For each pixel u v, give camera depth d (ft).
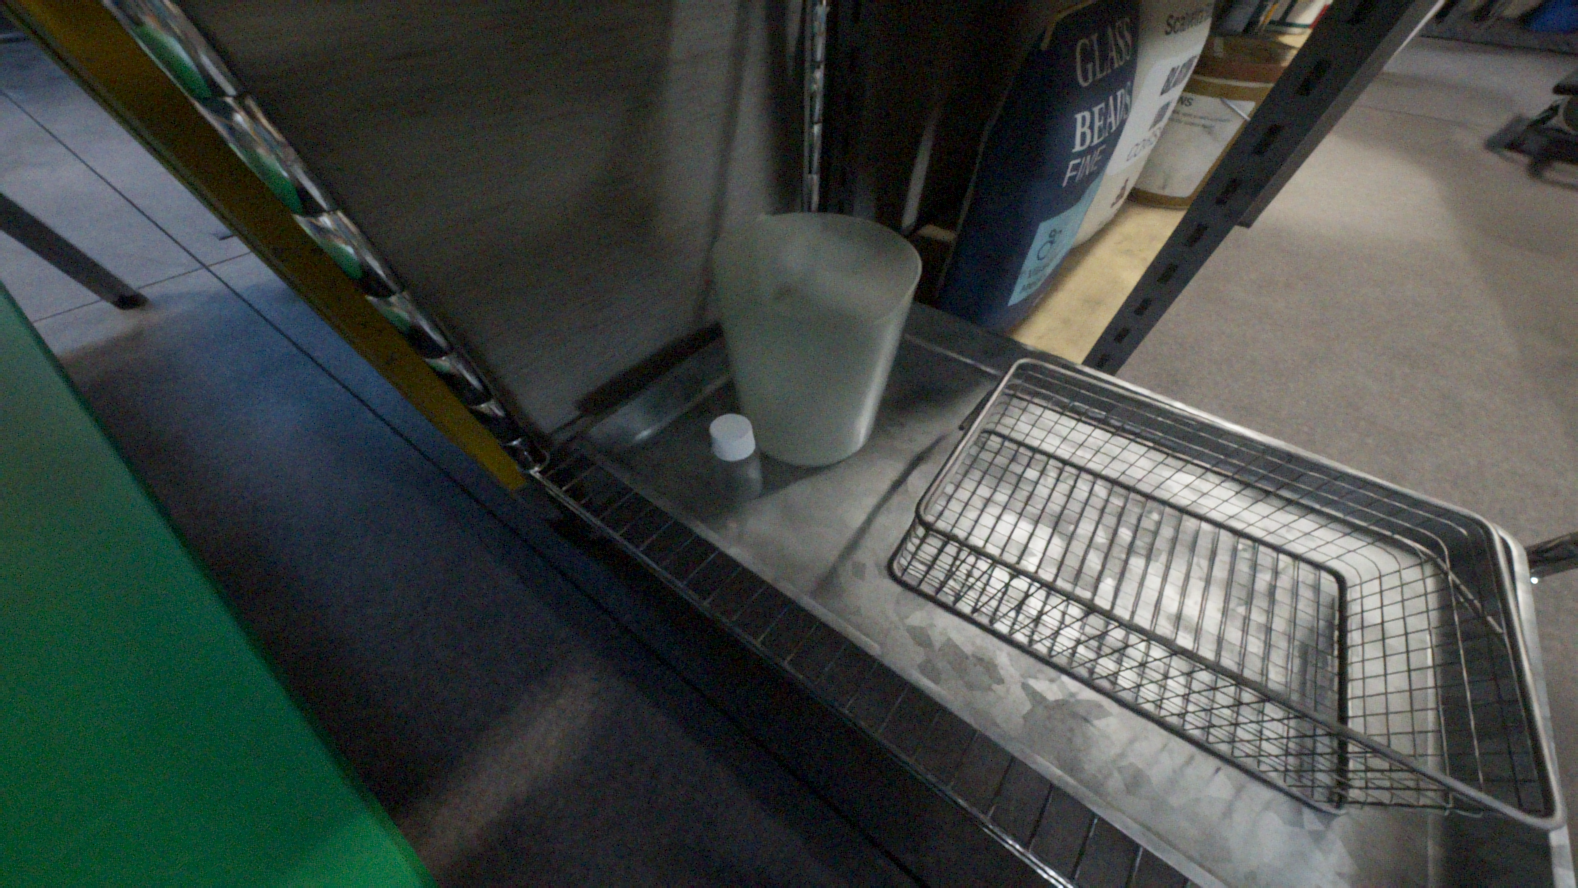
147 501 1.050
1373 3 0.928
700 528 1.129
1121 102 1.640
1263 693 0.750
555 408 1.541
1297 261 3.233
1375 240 3.436
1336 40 0.982
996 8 2.271
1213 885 0.744
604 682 1.517
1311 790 0.924
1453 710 1.007
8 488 1.064
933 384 1.646
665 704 1.480
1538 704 0.742
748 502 1.332
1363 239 3.442
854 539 1.263
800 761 1.391
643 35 1.141
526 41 0.977
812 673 1.543
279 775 0.741
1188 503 1.351
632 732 1.431
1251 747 0.976
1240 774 0.946
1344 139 4.744
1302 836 0.887
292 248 0.873
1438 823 0.898
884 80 1.921
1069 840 1.287
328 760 0.755
